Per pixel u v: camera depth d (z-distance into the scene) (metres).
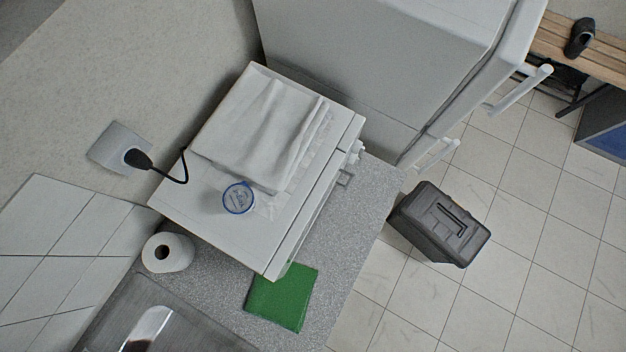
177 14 0.620
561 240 1.849
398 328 1.695
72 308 0.760
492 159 2.003
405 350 1.663
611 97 1.903
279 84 0.784
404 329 1.694
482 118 2.093
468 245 1.432
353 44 0.702
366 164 1.030
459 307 1.731
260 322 0.882
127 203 0.755
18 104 0.438
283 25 0.774
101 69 0.527
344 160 0.828
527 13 0.560
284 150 0.730
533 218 1.888
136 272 0.919
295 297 0.898
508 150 2.023
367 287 1.758
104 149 0.582
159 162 0.805
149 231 0.928
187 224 0.699
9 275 0.551
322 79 0.905
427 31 0.567
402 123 0.895
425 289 1.758
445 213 1.485
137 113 0.652
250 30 0.893
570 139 2.051
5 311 0.582
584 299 1.750
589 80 2.080
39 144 0.493
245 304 0.886
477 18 0.550
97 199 0.657
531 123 2.085
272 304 0.892
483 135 2.054
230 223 0.701
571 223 1.881
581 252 1.829
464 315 1.719
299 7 0.687
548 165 1.994
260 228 0.698
